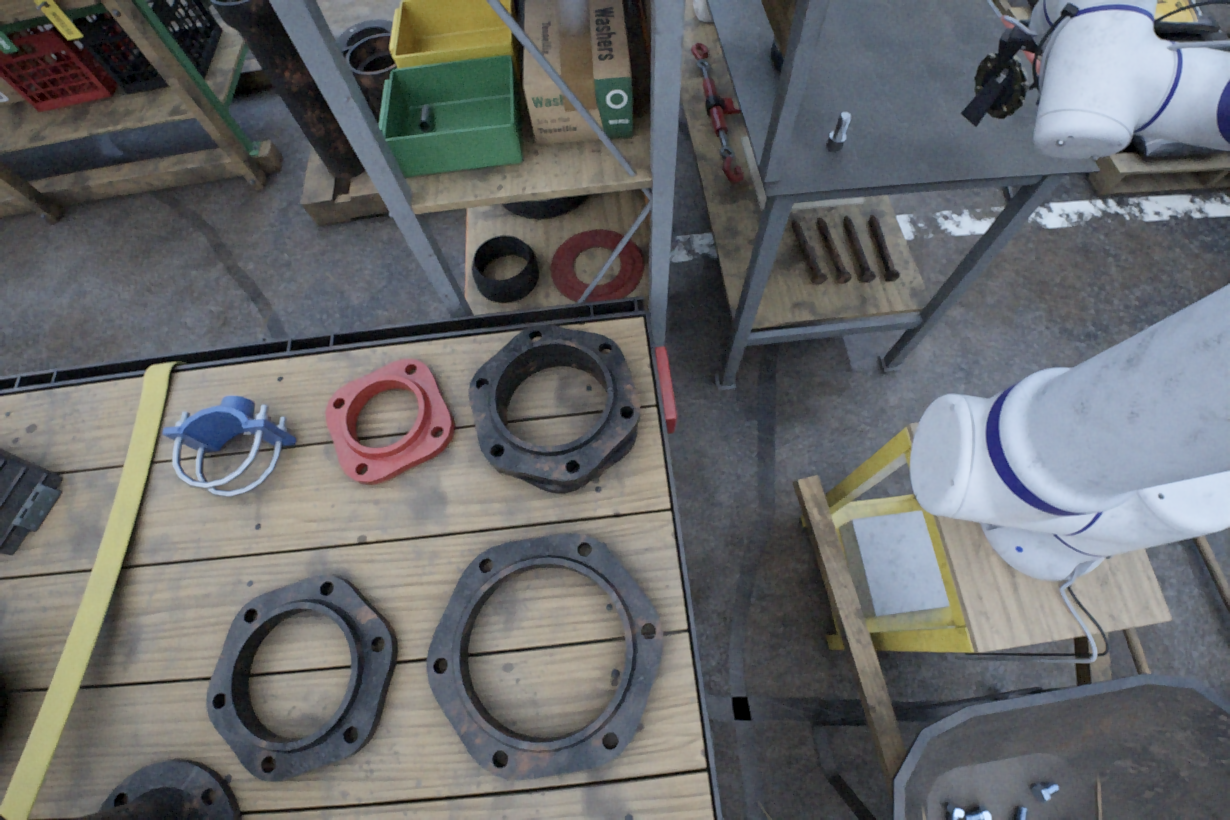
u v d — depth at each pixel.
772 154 0.910
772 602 1.501
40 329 1.953
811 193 0.962
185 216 2.141
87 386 0.994
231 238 2.084
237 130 2.053
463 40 0.998
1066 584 0.787
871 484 1.145
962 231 1.979
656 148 0.791
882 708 1.021
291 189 2.173
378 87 1.689
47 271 2.064
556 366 0.969
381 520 0.875
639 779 0.728
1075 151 0.613
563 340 0.898
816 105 1.046
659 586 0.822
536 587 0.827
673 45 0.650
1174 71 0.536
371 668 0.767
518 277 1.195
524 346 0.896
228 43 2.115
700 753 0.734
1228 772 0.827
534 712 0.761
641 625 0.777
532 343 0.897
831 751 1.354
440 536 0.881
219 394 0.976
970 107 0.918
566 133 0.868
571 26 0.836
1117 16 0.536
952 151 0.990
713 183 1.711
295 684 0.783
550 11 0.855
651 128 0.783
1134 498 0.590
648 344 1.022
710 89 1.816
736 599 1.507
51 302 2.001
